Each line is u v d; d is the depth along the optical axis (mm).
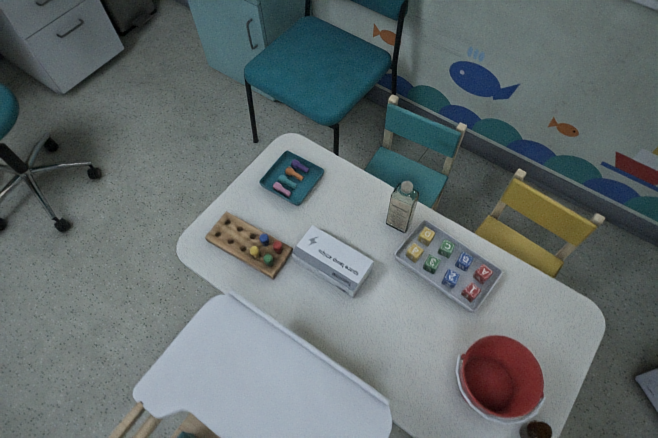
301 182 1406
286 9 1898
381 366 1135
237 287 1245
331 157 1455
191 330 946
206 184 2040
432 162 2073
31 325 1739
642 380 1554
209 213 1362
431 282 1217
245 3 1772
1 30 2088
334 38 1823
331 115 1638
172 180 2054
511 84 1710
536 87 1655
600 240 1864
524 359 1035
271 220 1346
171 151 2135
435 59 1841
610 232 1881
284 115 2230
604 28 1367
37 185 1904
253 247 1230
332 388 884
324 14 2035
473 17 1602
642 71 1391
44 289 1810
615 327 1688
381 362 1139
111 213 1976
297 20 2003
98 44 2276
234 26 1931
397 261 1273
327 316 1200
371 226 1329
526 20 1494
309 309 1210
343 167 1435
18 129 2222
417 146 2120
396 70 1846
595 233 1880
